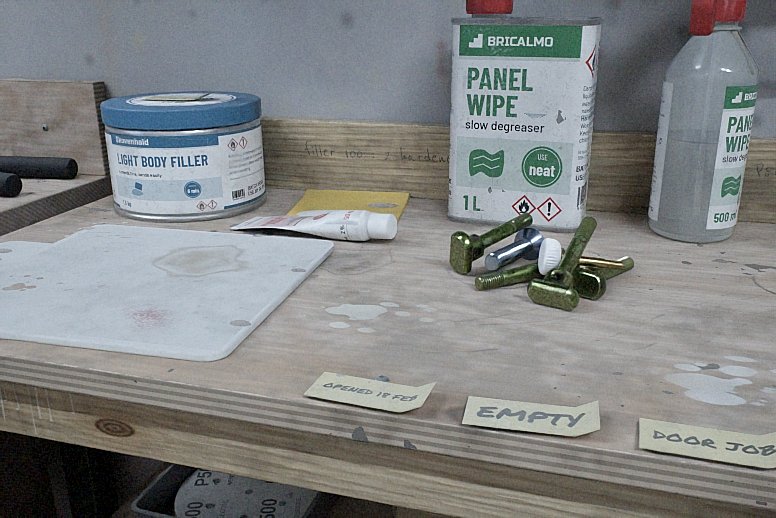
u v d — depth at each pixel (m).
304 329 0.418
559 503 0.339
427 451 0.331
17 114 0.802
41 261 0.515
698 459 0.297
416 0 0.660
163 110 0.592
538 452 0.315
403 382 0.359
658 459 0.300
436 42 0.667
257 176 0.662
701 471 0.296
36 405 0.418
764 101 0.605
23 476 0.813
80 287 0.468
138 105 0.619
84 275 0.488
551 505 0.340
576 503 0.336
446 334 0.411
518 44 0.559
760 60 0.596
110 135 0.622
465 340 0.404
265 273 0.491
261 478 0.386
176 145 0.602
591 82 0.559
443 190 0.689
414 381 0.360
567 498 0.337
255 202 0.665
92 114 0.774
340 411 0.338
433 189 0.691
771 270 0.507
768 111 0.606
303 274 0.490
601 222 0.620
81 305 0.439
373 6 0.673
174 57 0.747
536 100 0.568
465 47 0.574
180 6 0.728
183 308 0.434
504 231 0.510
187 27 0.733
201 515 0.729
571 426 0.316
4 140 0.818
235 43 0.723
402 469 0.358
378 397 0.340
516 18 0.609
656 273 0.503
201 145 0.609
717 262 0.523
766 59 0.595
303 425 0.347
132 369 0.373
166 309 0.433
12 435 0.792
